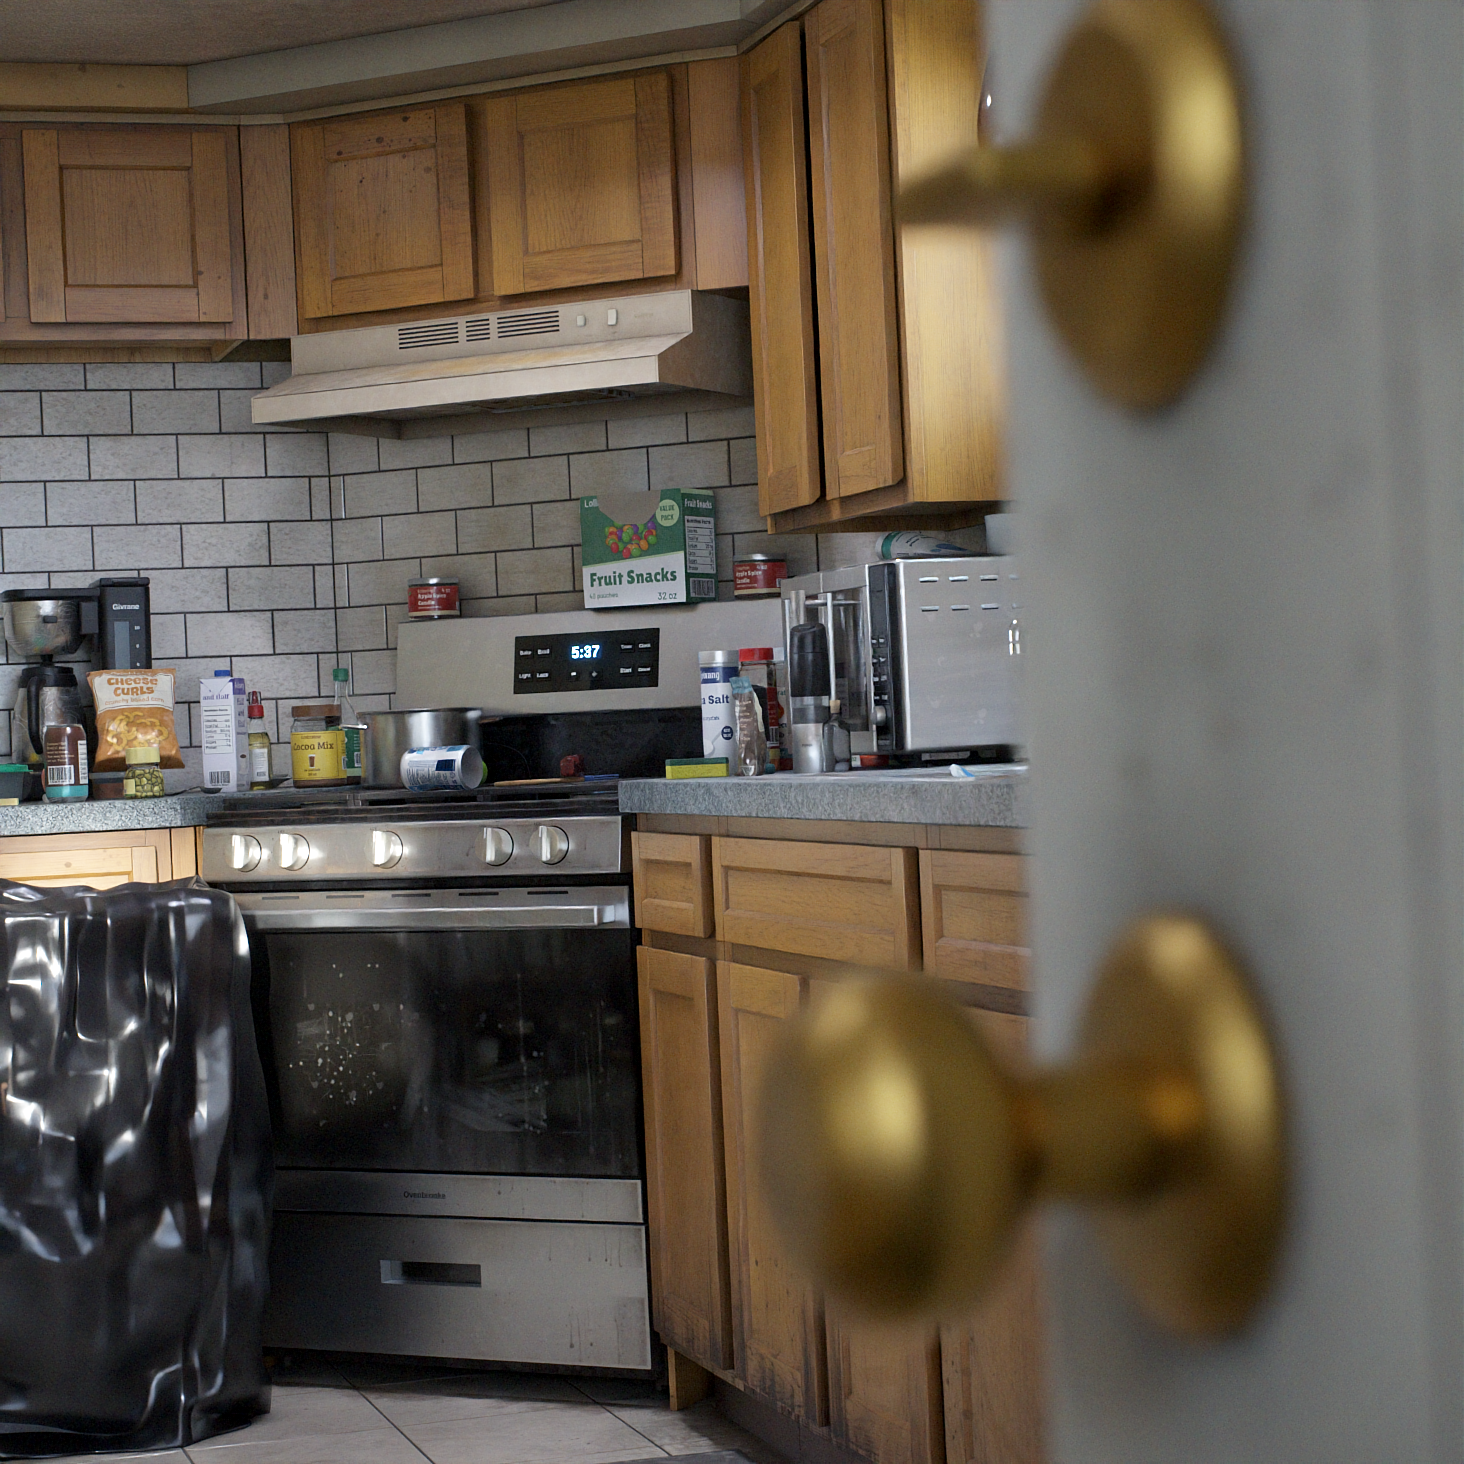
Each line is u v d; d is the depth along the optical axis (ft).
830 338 14.870
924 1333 1.459
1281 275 1.419
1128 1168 1.494
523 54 16.081
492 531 17.944
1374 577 1.351
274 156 17.335
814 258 16.127
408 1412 15.308
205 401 18.226
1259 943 1.467
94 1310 14.607
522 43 16.070
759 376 15.874
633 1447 14.336
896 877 11.540
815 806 12.230
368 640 18.343
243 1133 15.096
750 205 15.895
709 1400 15.268
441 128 16.810
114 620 17.332
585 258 16.426
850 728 15.407
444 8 15.978
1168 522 1.539
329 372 17.144
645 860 14.701
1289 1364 1.457
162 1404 14.863
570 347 16.411
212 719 17.240
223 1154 14.912
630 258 16.304
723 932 13.570
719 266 16.162
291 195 17.342
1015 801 10.342
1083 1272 1.676
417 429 18.135
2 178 16.927
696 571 17.036
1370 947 1.368
